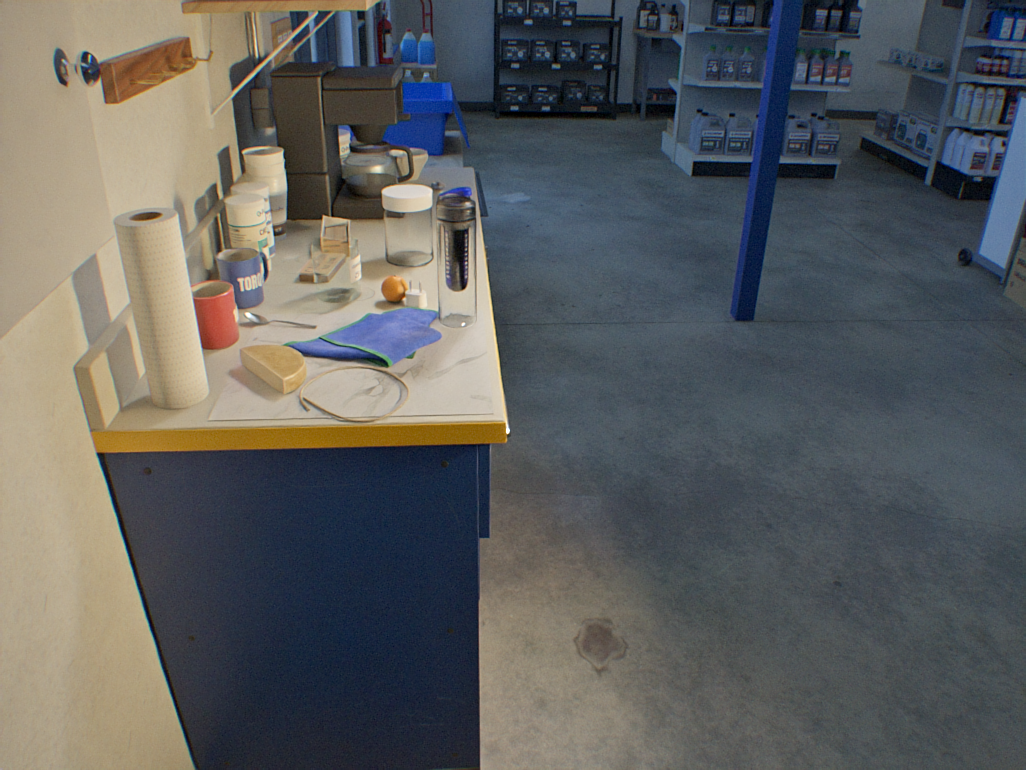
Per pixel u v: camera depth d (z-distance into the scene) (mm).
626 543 2305
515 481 2561
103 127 1153
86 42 1089
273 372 1202
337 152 2016
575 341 3474
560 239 4678
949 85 5829
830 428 2887
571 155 6607
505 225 4889
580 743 1711
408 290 1503
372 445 1154
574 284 4058
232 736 1446
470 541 1264
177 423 1125
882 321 3758
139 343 1126
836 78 5880
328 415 1152
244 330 1400
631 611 2066
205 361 1294
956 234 5046
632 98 8425
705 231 4891
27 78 664
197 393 1171
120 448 1121
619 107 8457
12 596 883
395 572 1282
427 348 1349
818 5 5592
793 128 5999
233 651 1340
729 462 2681
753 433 2846
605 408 2978
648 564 2228
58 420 1011
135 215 1067
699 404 3019
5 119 630
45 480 972
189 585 1261
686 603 2095
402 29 7895
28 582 921
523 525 2368
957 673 1884
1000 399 3109
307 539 1235
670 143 6583
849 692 1837
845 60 5799
